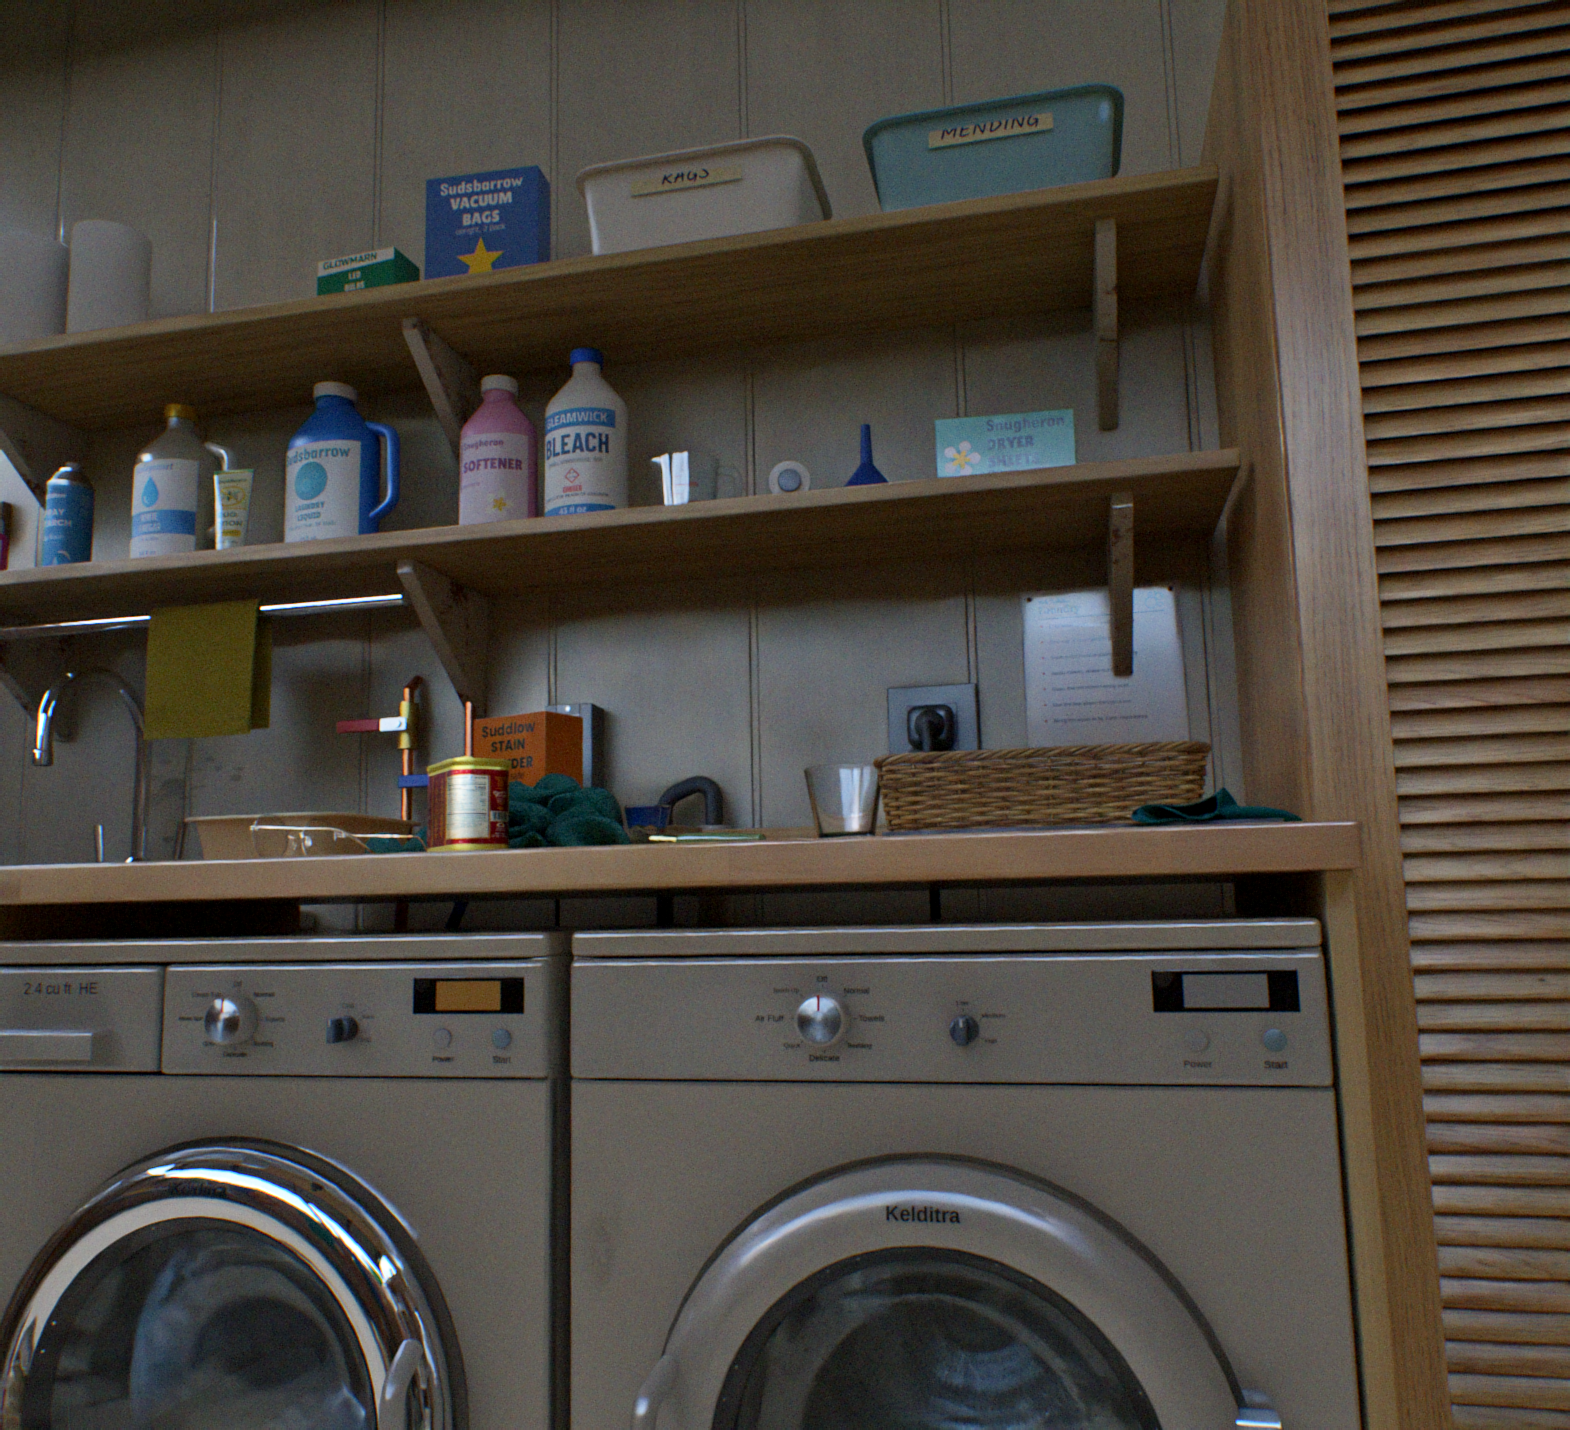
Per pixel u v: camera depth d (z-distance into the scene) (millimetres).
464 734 1834
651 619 1788
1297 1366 889
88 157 2139
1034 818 1229
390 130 2001
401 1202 1063
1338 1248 892
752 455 1785
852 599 1723
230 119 2079
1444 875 1106
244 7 2102
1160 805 941
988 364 1720
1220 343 1575
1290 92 1224
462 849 1085
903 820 1255
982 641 1673
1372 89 1218
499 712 1825
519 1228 1036
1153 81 1717
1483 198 1181
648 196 1616
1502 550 1132
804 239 1516
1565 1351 1044
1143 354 1672
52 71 2182
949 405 1726
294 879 1081
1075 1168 940
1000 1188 921
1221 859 907
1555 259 1229
